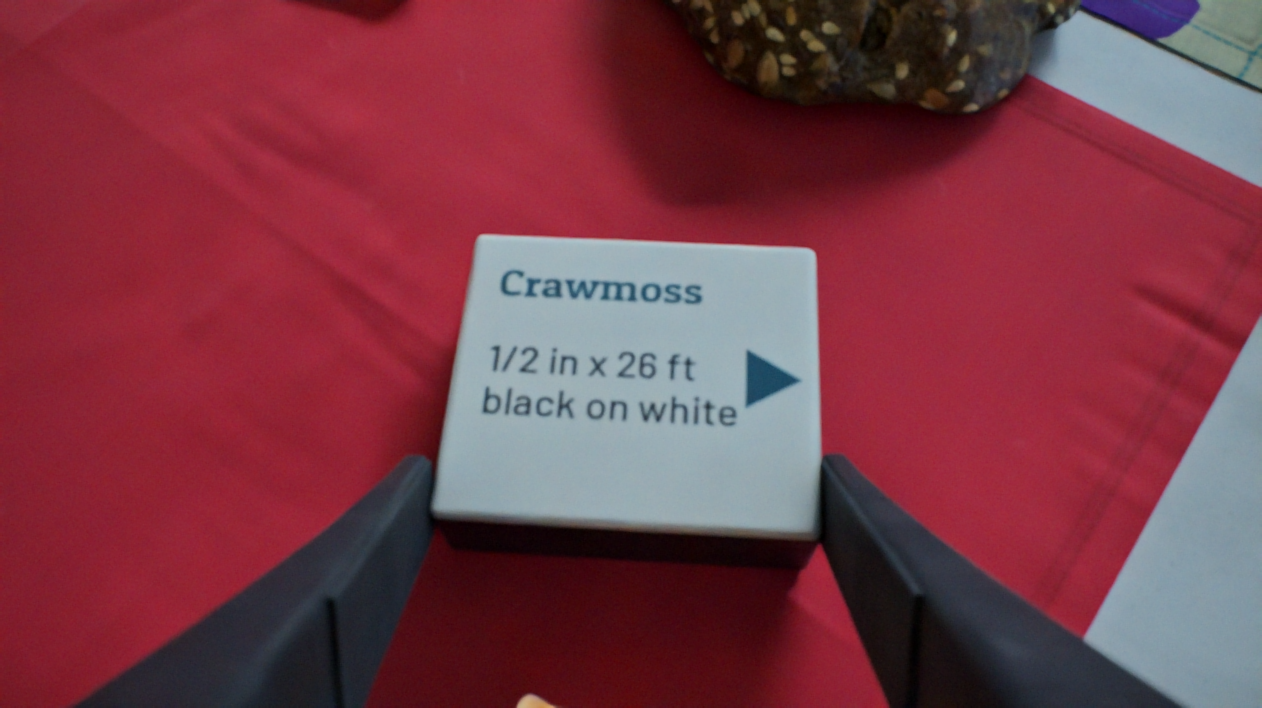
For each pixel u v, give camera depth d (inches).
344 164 8.71
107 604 6.87
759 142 8.71
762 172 8.55
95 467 7.37
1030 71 9.08
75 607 6.87
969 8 8.17
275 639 3.84
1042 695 3.39
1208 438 7.30
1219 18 9.29
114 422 7.55
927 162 8.56
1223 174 8.42
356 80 9.18
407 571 5.75
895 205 8.35
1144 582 6.80
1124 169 8.47
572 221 8.35
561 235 8.28
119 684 3.47
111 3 9.76
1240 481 7.14
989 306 7.85
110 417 7.57
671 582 6.85
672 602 6.78
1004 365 7.60
